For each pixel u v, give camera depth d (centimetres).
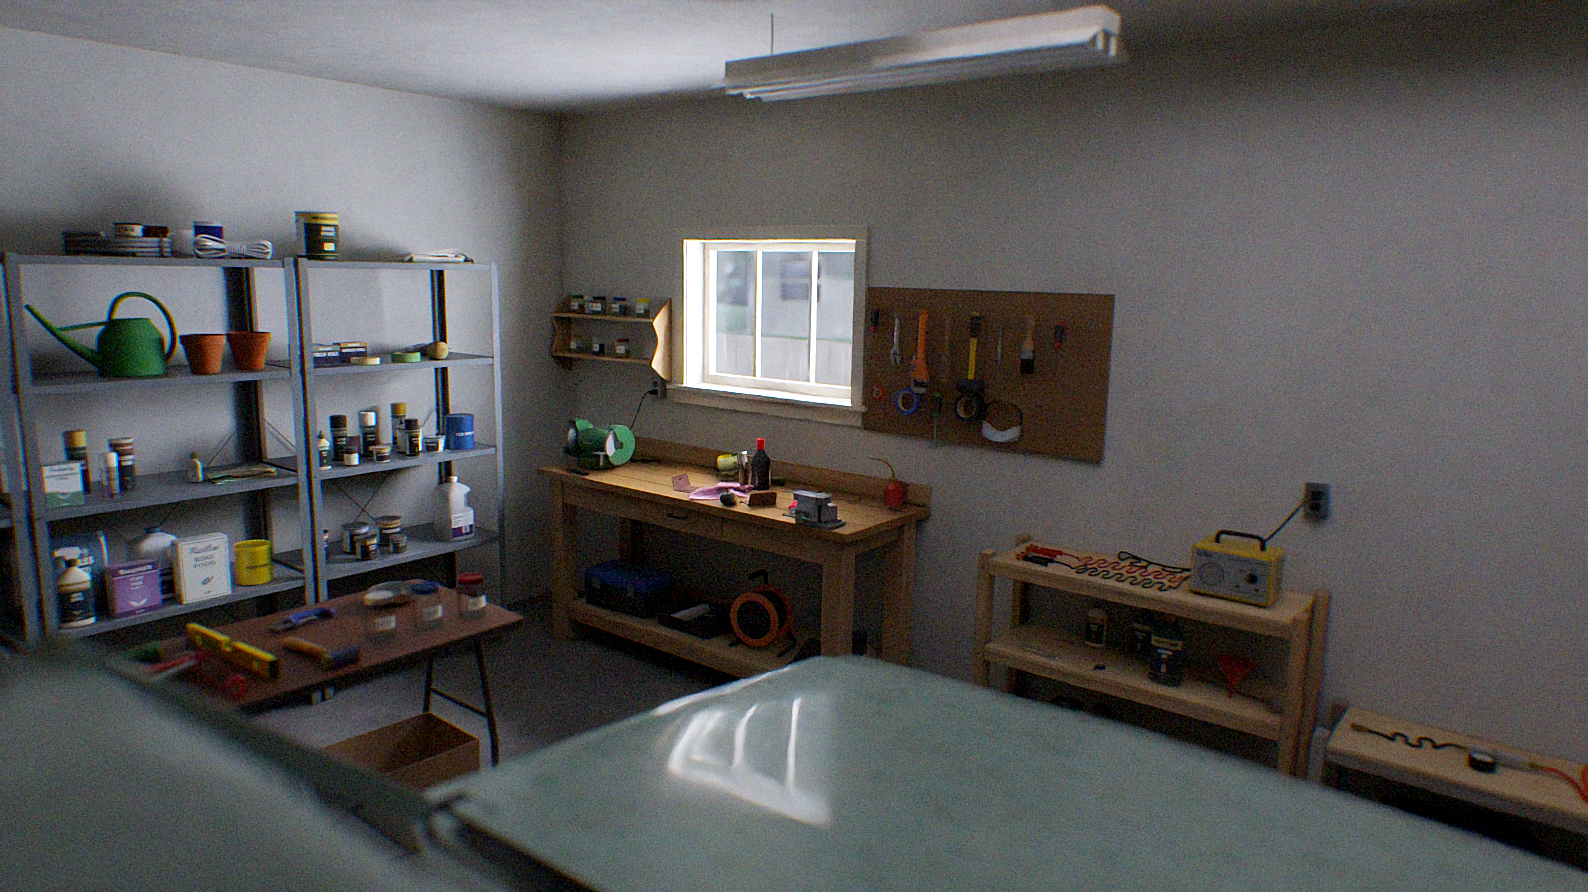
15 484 330.0
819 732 209.8
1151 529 366.7
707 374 510.2
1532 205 287.2
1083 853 163.5
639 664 469.7
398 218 473.3
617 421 538.5
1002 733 215.4
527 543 555.2
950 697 238.3
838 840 162.6
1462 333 301.2
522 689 439.4
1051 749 207.5
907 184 411.9
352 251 457.9
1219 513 351.1
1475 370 300.3
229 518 429.7
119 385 350.2
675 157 489.5
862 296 430.1
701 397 496.2
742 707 223.0
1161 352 356.8
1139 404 363.8
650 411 521.9
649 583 471.3
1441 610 313.2
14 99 355.5
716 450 492.3
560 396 560.9
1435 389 307.2
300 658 278.3
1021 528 398.9
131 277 390.3
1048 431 386.8
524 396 541.8
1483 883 168.4
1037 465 391.4
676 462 506.7
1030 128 376.6
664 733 205.6
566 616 494.2
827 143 433.7
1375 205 311.0
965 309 399.7
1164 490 362.0
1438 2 283.1
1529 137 285.8
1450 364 304.0
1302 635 304.3
